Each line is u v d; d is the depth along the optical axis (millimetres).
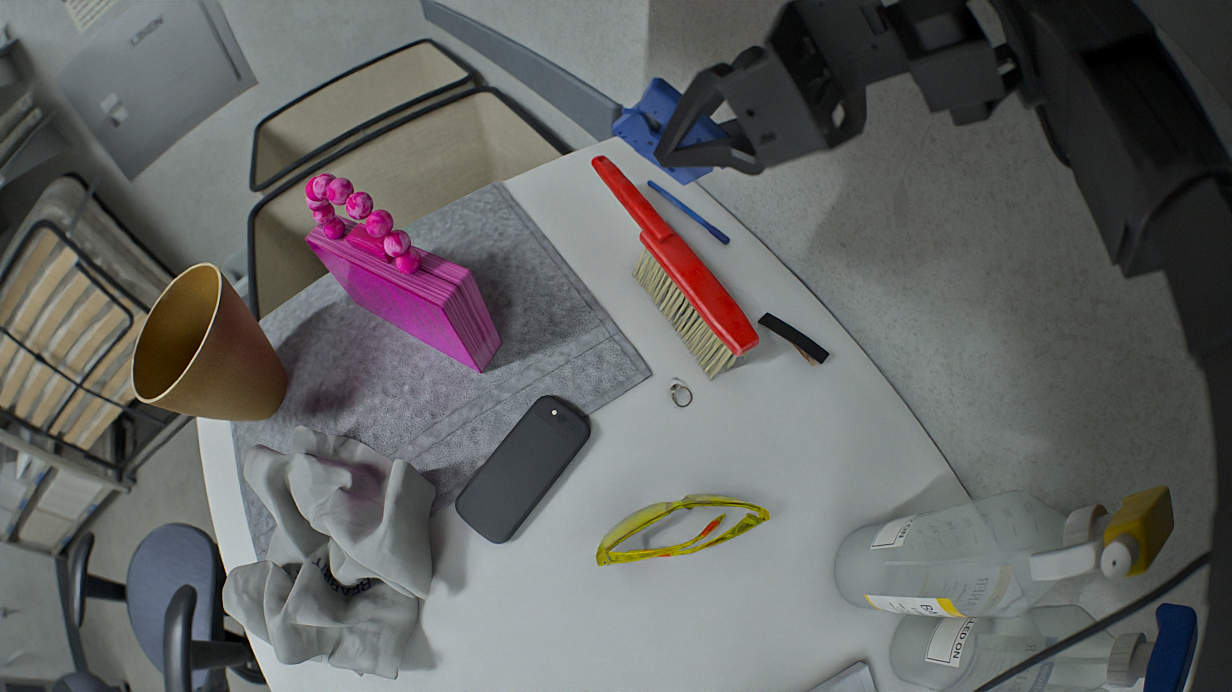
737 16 316
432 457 365
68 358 638
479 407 386
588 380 398
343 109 1149
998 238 226
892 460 363
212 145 923
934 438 388
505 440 359
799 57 143
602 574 328
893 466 361
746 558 331
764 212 472
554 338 417
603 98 590
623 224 488
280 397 377
